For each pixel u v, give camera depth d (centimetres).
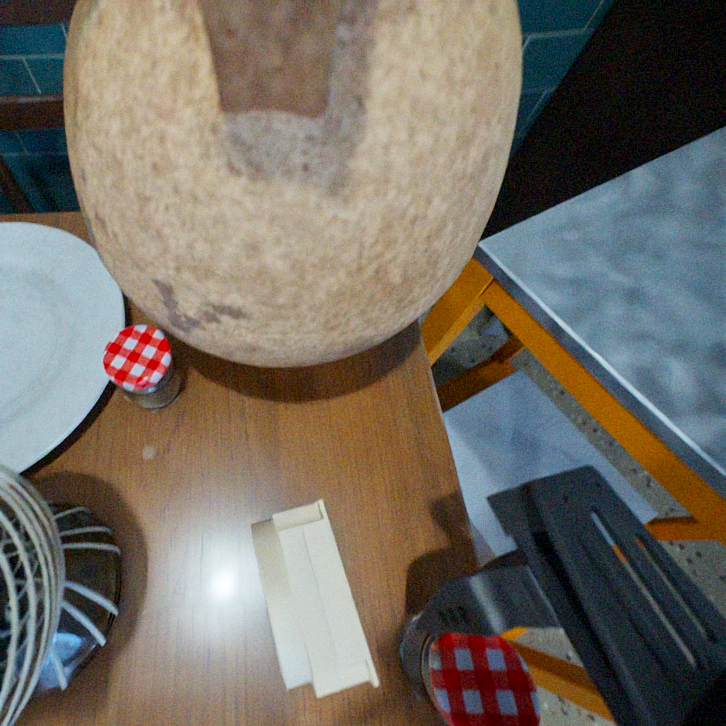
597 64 77.2
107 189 15.6
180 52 12.3
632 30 70.7
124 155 14.2
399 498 27.0
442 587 17.0
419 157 13.0
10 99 61.0
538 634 84.8
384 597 24.4
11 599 13.1
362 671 17.4
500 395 82.9
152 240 15.7
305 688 22.5
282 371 31.5
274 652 23.3
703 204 36.4
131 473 28.1
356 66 11.7
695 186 37.5
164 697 22.4
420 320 120.9
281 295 15.7
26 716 22.3
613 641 11.2
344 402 30.2
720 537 28.0
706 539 72.2
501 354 95.9
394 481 27.5
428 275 16.9
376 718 21.9
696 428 27.2
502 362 96.7
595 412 31.9
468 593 15.4
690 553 91.5
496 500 15.1
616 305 31.8
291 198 13.1
